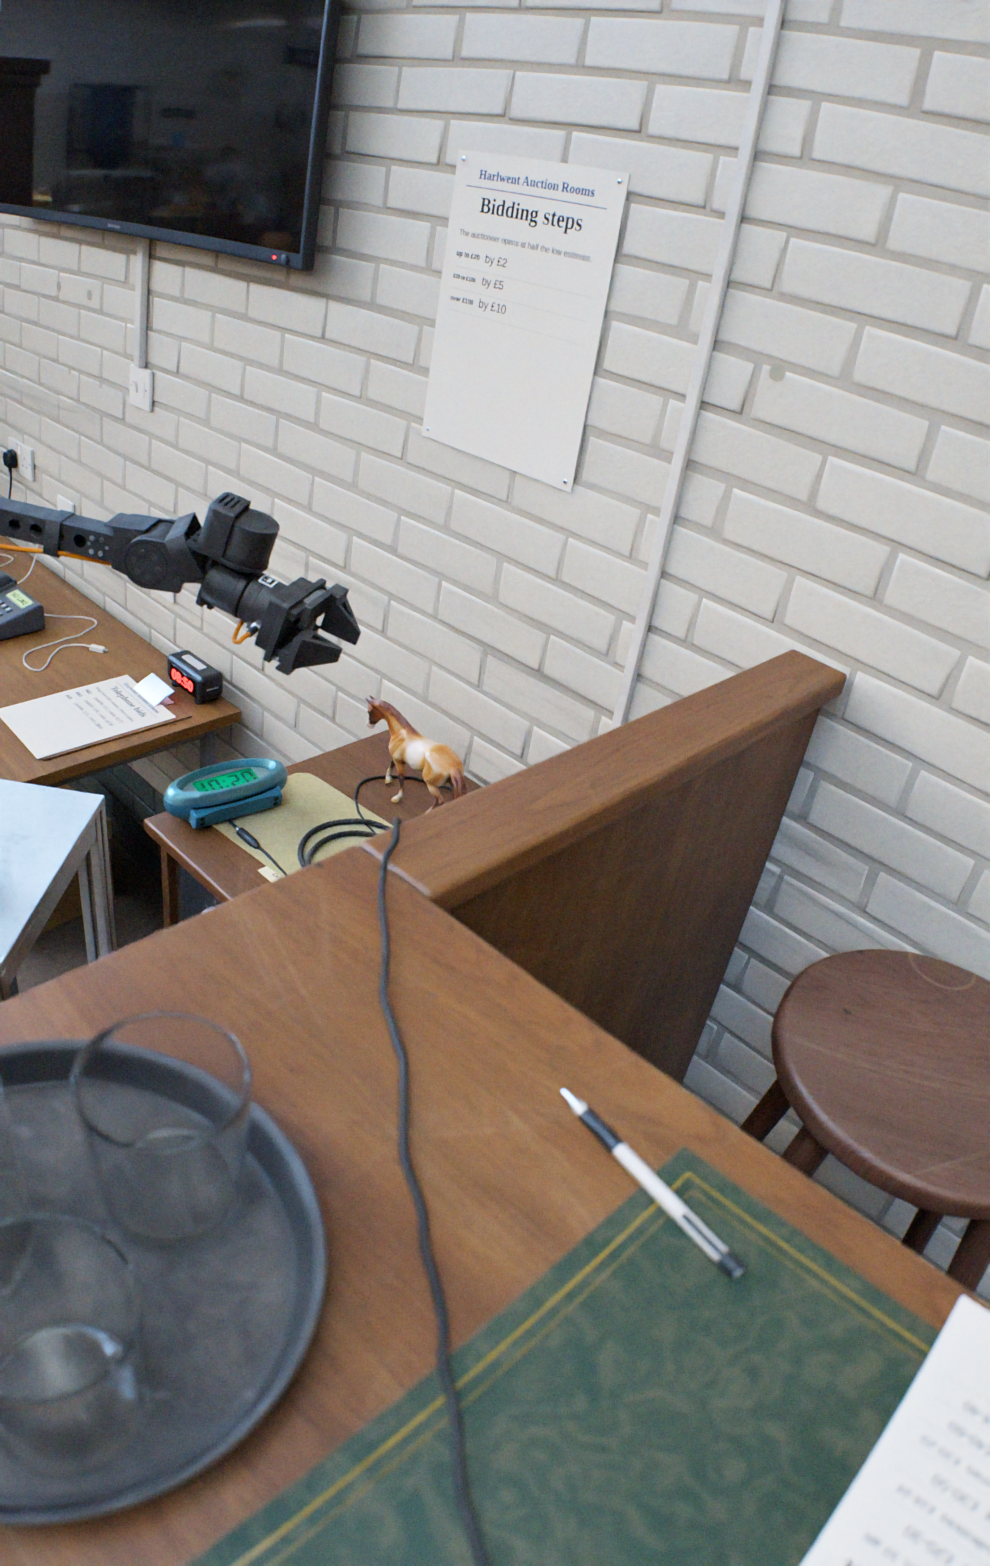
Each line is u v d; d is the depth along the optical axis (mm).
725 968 1433
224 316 1786
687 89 1065
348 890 715
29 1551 334
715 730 999
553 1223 511
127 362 2060
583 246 1231
